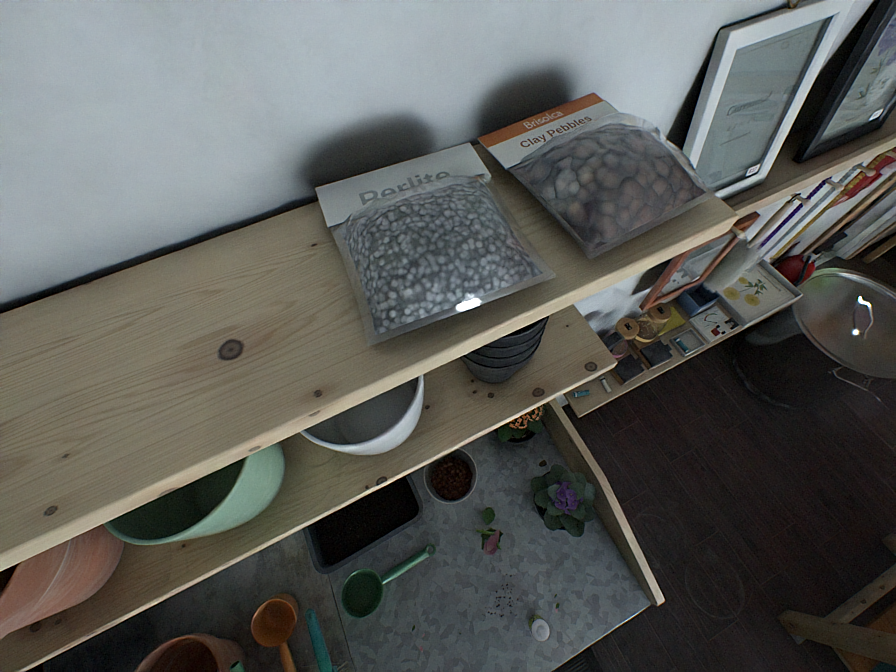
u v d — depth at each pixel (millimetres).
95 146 267
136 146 277
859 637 1257
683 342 1224
